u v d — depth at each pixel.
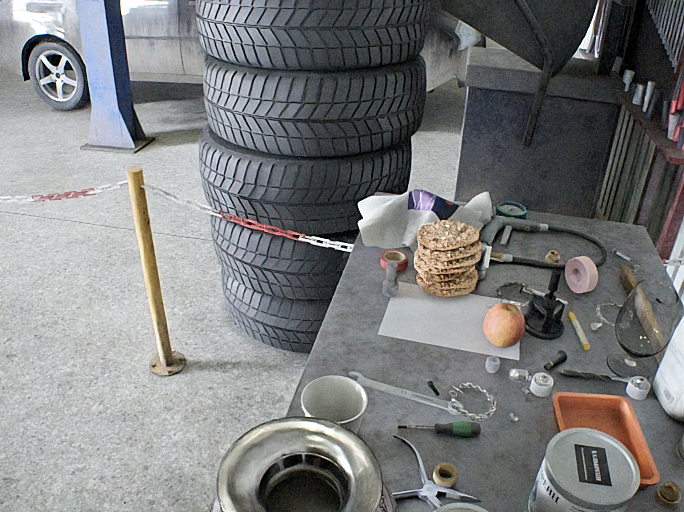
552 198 2.702
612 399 0.791
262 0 1.494
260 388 1.977
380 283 1.090
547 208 2.733
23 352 2.074
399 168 1.893
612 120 2.454
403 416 0.799
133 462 1.672
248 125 1.696
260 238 1.882
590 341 0.950
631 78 2.334
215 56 1.694
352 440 0.553
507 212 1.306
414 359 0.905
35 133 4.245
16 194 3.282
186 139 4.131
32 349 2.092
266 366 2.076
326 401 0.747
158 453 1.708
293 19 1.501
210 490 1.603
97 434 1.757
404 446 0.752
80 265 2.620
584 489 0.550
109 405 1.869
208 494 1.590
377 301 1.039
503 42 2.219
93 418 1.814
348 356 0.907
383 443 0.756
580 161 2.581
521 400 0.829
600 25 2.923
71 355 2.076
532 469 0.719
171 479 1.627
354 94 1.622
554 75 2.296
